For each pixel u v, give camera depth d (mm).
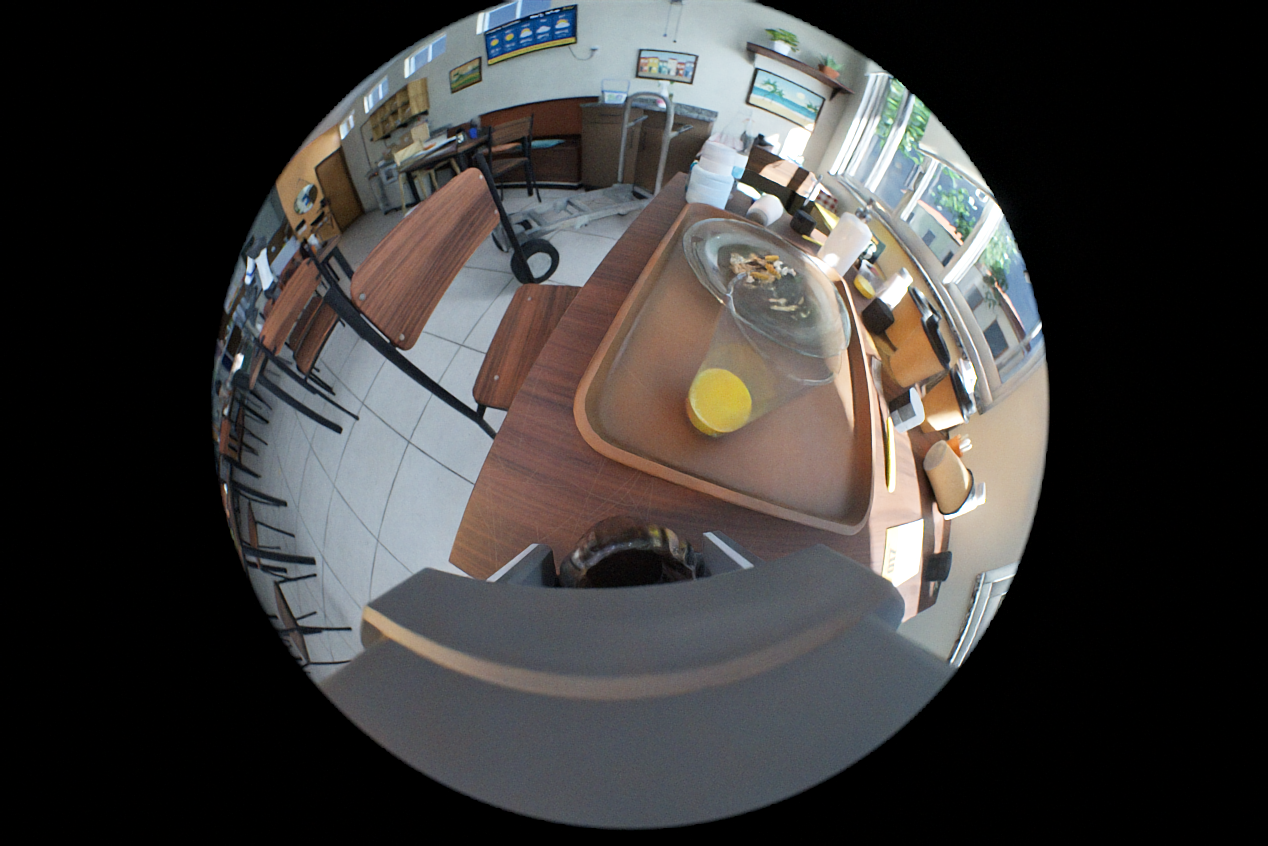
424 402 938
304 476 623
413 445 861
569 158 1436
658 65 656
